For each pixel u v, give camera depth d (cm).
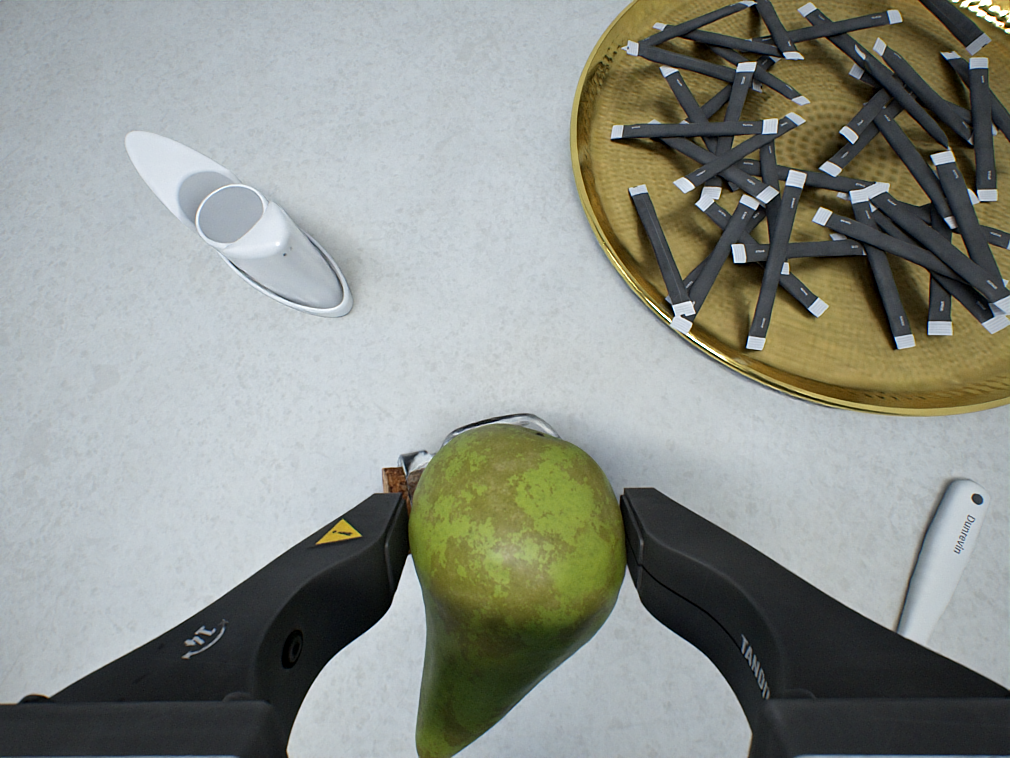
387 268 30.6
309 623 8.9
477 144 33.2
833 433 26.8
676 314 26.9
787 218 26.3
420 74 35.2
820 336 28.1
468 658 10.3
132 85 35.7
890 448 26.5
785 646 6.9
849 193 29.9
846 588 24.5
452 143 33.3
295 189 32.6
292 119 34.3
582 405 27.7
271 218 22.8
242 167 33.3
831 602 7.7
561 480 10.2
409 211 31.8
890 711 5.1
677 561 9.3
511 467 10.3
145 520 26.5
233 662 7.0
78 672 24.5
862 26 32.5
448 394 28.1
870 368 27.5
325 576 9.1
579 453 11.3
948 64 33.6
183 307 30.3
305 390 28.4
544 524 9.6
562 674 23.8
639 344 28.7
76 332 30.0
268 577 8.9
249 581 8.8
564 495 10.0
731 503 25.9
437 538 10.0
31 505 27.0
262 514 26.4
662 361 28.3
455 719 11.0
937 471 26.1
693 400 27.6
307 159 33.3
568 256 30.5
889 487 25.9
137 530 26.4
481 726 11.0
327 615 9.3
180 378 28.9
